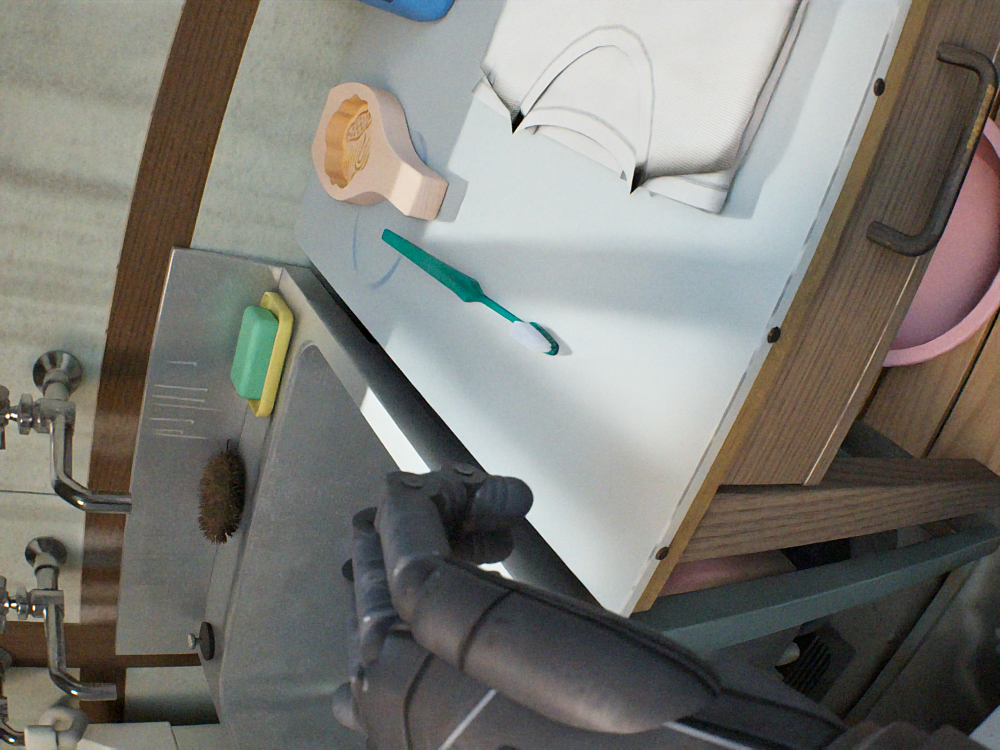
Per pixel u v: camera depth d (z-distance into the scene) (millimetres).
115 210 637
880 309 372
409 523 139
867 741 88
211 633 853
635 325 341
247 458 779
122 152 615
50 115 564
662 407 323
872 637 965
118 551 806
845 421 414
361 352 604
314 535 794
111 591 825
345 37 669
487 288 442
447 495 159
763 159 288
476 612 116
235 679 841
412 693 119
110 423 731
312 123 696
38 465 708
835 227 279
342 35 667
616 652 108
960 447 743
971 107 285
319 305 671
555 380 384
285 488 747
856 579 540
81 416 712
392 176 505
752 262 290
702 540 380
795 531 438
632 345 342
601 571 343
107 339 689
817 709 100
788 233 277
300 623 847
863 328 371
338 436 748
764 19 270
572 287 380
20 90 538
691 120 304
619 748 102
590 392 362
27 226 598
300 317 683
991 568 831
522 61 414
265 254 738
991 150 656
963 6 295
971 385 738
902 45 250
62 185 599
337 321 650
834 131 261
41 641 801
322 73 676
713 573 519
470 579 121
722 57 288
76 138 586
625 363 344
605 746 103
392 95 570
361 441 764
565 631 111
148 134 619
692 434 308
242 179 688
